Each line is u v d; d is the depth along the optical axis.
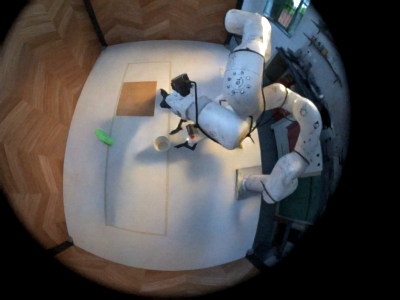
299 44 0.845
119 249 0.345
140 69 0.833
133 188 0.525
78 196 0.476
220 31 0.847
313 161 0.543
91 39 0.763
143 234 0.411
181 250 0.360
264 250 0.467
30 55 0.247
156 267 0.290
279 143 1.212
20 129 0.246
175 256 0.339
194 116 0.280
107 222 0.427
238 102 0.170
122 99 0.726
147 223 0.443
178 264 0.304
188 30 0.887
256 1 1.296
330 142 0.361
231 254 0.302
